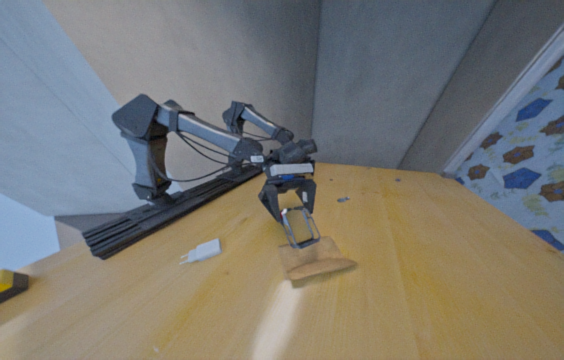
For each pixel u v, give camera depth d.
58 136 0.968
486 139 0.542
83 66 0.419
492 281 0.250
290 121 1.544
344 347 0.187
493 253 0.299
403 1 1.174
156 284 0.274
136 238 0.376
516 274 0.259
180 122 0.270
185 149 0.680
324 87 1.805
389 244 0.333
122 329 0.215
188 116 0.278
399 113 1.606
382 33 1.326
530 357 0.172
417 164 1.407
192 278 0.281
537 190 0.358
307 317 0.217
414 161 1.498
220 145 0.301
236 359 0.182
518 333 0.191
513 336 0.188
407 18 1.213
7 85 0.777
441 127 1.187
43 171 1.145
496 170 0.472
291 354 0.183
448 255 0.300
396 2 1.193
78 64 0.428
